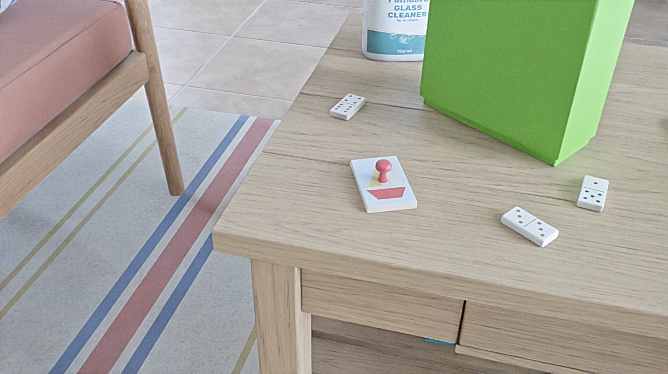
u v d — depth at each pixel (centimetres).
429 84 78.4
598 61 65.0
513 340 64.2
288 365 74.3
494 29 68.5
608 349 61.7
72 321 109.6
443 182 68.0
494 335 64.5
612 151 73.1
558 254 59.4
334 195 66.1
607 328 60.3
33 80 91.0
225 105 168.6
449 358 84.9
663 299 55.1
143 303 113.0
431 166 70.3
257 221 62.7
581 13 60.8
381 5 85.4
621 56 92.5
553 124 67.8
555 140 68.4
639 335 59.8
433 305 64.6
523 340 63.9
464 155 72.1
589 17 60.4
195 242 125.7
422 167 70.2
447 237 61.1
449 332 66.2
